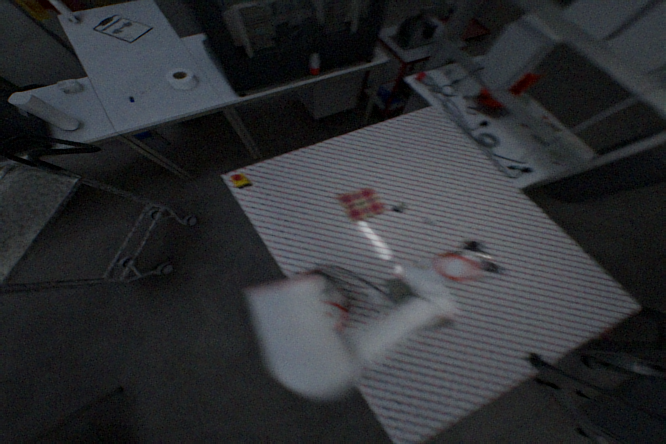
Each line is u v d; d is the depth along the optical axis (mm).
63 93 1306
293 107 2268
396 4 2842
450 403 833
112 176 1949
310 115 2247
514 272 996
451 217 1063
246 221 1880
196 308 1659
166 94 1338
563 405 1491
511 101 1183
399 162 1143
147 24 1509
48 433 1089
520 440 1502
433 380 853
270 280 1744
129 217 1845
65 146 1209
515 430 1518
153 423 1441
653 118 2447
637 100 2519
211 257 1777
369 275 962
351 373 336
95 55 1405
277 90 1407
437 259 569
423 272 568
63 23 1476
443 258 537
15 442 1381
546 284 986
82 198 1876
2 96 1079
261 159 2068
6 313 1592
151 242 1791
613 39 752
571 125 2363
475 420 1525
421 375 856
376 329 418
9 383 1470
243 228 1861
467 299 950
